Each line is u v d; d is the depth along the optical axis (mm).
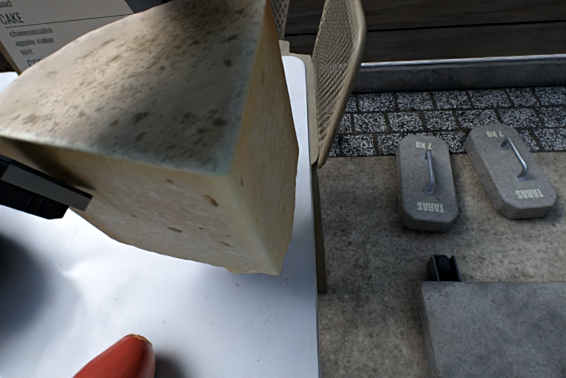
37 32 235
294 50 1260
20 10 225
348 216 1071
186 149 99
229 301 240
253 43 118
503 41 1207
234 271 196
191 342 226
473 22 1157
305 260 253
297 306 235
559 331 769
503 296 821
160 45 127
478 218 1034
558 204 1041
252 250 148
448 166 1076
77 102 118
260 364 216
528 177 1031
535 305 804
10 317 245
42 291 255
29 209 118
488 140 1124
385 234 1027
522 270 936
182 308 240
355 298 926
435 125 1257
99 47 134
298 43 1238
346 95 537
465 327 788
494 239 992
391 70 1299
